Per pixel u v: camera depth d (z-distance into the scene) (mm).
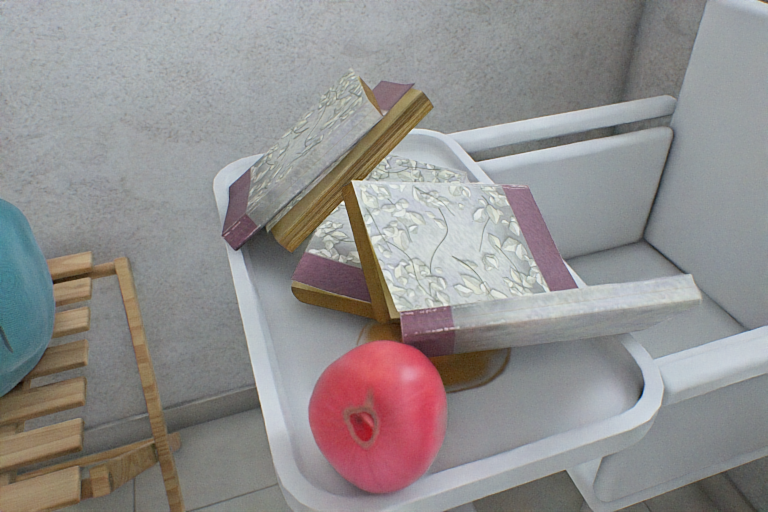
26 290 664
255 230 512
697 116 718
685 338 717
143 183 942
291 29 877
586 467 588
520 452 369
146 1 796
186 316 1121
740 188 681
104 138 883
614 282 796
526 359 450
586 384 431
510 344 429
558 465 378
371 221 425
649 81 1070
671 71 1016
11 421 715
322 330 477
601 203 784
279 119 952
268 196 504
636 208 811
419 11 922
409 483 330
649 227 841
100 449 1239
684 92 729
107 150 894
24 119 833
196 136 925
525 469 367
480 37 980
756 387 509
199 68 868
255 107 928
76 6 774
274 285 520
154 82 859
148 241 1004
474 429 403
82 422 709
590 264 825
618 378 434
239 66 884
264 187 523
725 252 722
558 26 1014
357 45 922
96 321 1064
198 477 1193
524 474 370
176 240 1020
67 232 950
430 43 959
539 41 1019
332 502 346
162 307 1092
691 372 419
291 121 961
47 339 723
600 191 770
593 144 728
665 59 1023
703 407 499
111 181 924
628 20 1051
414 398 321
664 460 537
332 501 346
